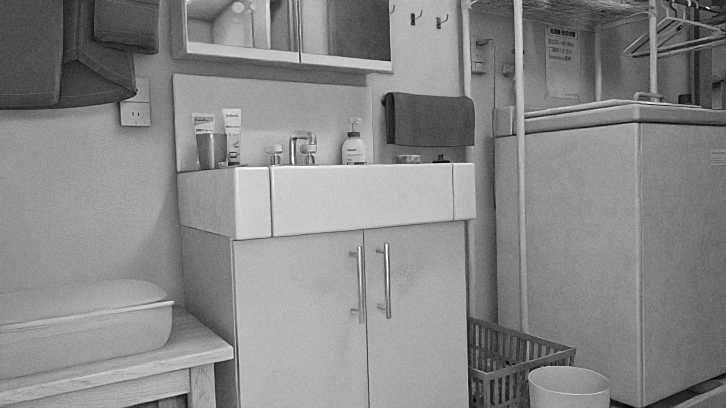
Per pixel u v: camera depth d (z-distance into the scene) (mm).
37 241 1280
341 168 1142
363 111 1710
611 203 1554
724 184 1728
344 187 1146
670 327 1585
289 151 1525
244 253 1078
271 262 1108
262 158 1539
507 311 1922
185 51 1314
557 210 1716
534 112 1814
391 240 1261
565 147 1678
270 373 1112
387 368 1263
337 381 1194
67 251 1313
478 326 2015
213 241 1183
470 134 1863
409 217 1236
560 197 1704
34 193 1275
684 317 1623
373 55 1577
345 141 1620
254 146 1526
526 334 1689
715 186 1700
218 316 1179
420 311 1309
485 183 2019
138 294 1026
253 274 1089
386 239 1254
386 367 1261
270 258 1107
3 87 634
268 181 1059
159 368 959
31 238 1273
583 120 1614
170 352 1007
